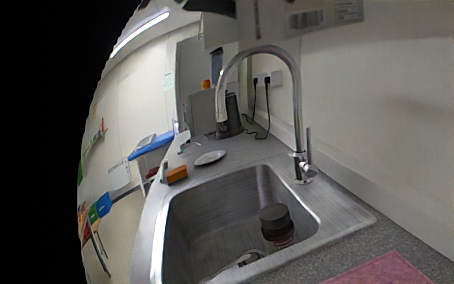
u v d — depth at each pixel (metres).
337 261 0.399
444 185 0.452
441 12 0.329
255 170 0.722
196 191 0.580
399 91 0.456
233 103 0.969
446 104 0.392
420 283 0.369
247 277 0.332
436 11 0.335
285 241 0.511
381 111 0.511
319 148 0.686
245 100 1.498
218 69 1.032
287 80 0.862
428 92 0.409
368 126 0.559
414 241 0.461
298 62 0.743
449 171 0.434
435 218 0.423
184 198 0.551
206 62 1.308
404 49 0.412
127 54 0.902
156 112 2.060
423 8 0.348
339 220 0.495
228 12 0.138
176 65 1.084
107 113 1.019
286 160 0.751
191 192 0.567
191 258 0.533
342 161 0.609
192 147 0.902
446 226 0.409
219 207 0.658
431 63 0.383
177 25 1.556
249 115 1.434
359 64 0.515
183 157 0.786
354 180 0.577
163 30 1.349
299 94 0.518
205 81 1.082
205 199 0.612
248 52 0.382
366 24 0.456
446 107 0.394
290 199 0.606
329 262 0.395
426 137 0.446
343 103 0.607
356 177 0.567
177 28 1.657
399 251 0.434
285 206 0.526
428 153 0.455
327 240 0.437
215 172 0.661
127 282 0.869
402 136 0.490
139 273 0.250
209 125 1.063
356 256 0.414
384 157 0.551
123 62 0.905
